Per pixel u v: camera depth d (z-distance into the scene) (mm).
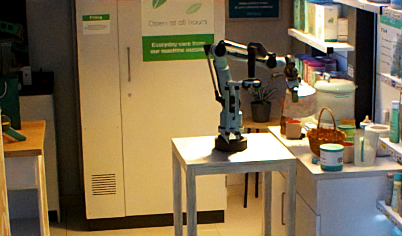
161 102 5635
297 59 5200
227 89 3832
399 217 3646
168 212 5885
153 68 5556
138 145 5706
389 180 3752
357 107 4580
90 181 5737
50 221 6104
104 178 5745
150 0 5410
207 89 5651
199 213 5961
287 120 4479
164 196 5844
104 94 5564
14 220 4872
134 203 5830
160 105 5641
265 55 3589
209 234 5795
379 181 3870
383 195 3895
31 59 6055
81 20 5389
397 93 4196
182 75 5597
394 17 3449
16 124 4818
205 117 5710
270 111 6431
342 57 5033
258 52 3563
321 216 3884
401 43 3510
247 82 3556
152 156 5743
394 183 3684
